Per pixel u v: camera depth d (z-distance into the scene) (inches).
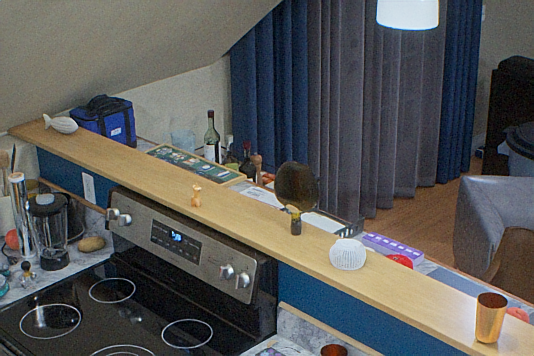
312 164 184.58
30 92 124.79
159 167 120.02
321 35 170.13
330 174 190.55
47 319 111.01
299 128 176.28
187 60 150.38
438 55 200.43
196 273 108.38
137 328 108.58
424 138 213.70
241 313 106.23
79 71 126.98
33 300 114.93
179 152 140.94
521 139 176.50
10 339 107.36
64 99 136.92
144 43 129.28
